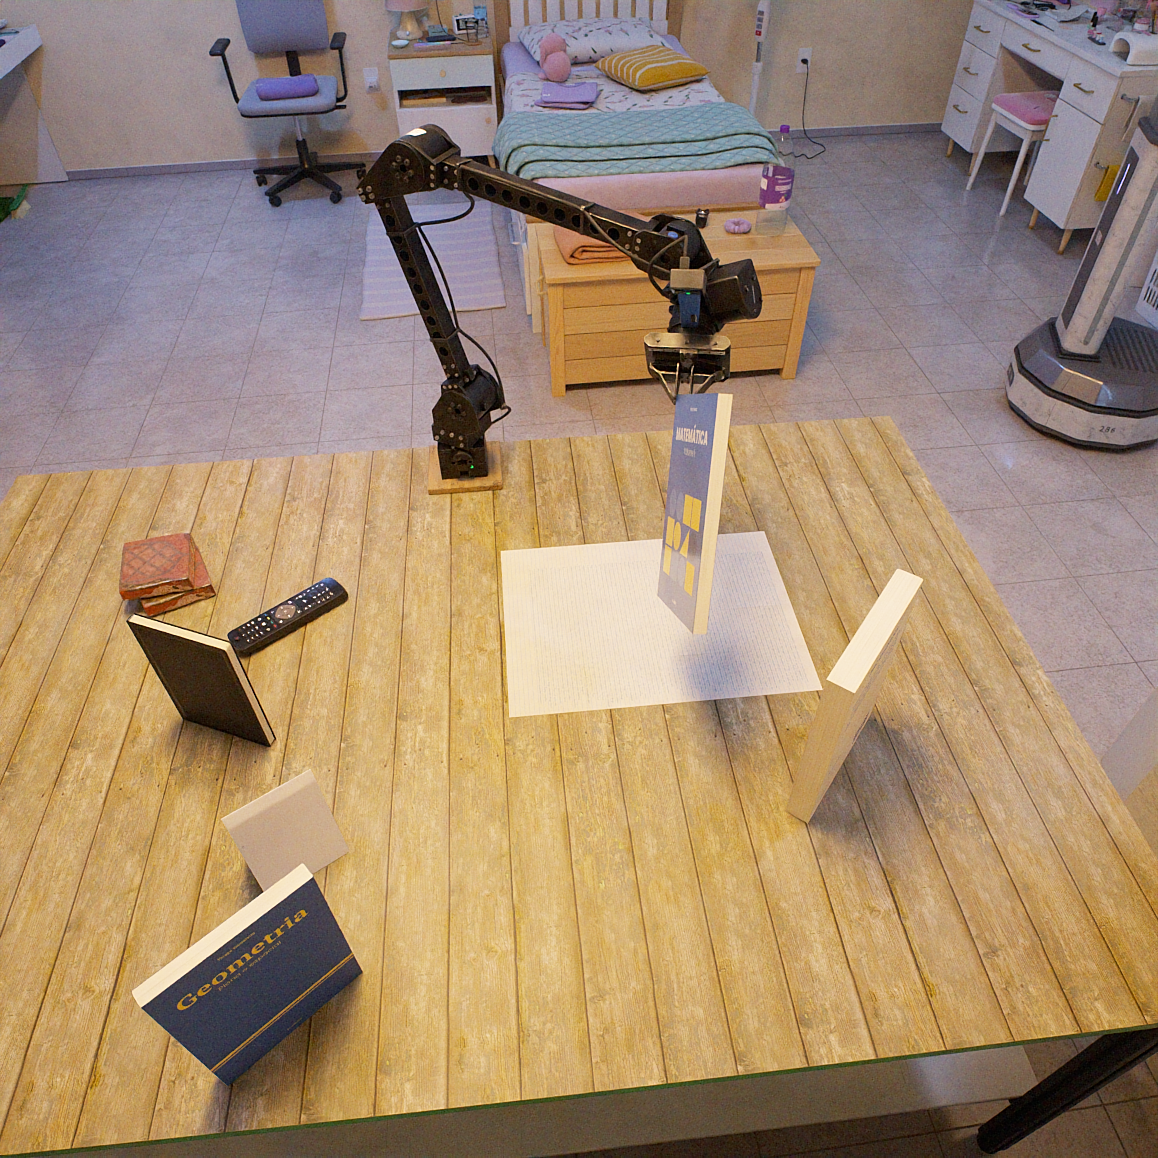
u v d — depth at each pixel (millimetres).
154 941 999
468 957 984
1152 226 2463
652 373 1171
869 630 961
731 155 3155
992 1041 915
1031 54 3826
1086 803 1112
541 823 1101
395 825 1101
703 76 3814
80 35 4164
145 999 726
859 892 1033
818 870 1053
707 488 971
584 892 1037
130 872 1059
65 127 4439
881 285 3670
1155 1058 1531
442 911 1022
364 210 4274
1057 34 3660
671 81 3750
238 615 1359
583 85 3736
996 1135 1413
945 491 2710
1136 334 2880
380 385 3165
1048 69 3724
